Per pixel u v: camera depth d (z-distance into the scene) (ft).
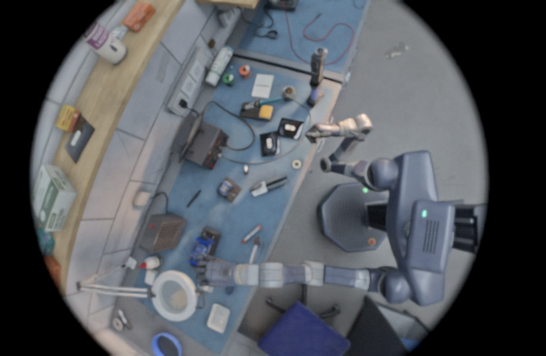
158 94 2.814
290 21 3.435
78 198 1.621
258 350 4.734
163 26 1.675
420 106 5.203
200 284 1.930
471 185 4.655
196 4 2.661
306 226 5.467
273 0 3.386
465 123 4.856
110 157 2.482
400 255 2.027
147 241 2.785
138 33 1.728
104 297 3.178
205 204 3.321
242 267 1.890
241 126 3.362
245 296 3.007
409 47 5.439
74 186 1.650
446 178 4.848
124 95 1.646
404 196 2.035
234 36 3.637
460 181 4.748
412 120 5.213
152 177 3.385
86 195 1.645
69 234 1.604
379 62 5.585
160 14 1.704
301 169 3.074
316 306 5.149
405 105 5.296
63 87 1.608
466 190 4.679
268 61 3.428
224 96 3.498
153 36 1.674
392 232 2.106
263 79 3.366
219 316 3.033
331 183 5.472
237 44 3.597
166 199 3.461
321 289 5.183
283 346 3.807
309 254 5.361
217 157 3.203
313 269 2.444
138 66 1.657
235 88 3.474
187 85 3.093
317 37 3.289
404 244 1.976
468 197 4.643
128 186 2.956
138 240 3.512
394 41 5.558
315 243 5.365
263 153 3.227
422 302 1.851
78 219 1.635
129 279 3.462
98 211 2.584
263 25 3.535
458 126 4.903
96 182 2.410
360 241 4.405
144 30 1.716
